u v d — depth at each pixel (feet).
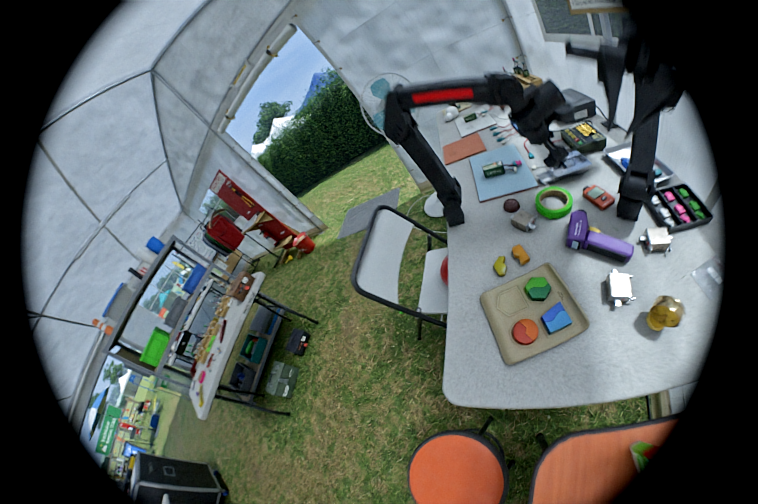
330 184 14.625
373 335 4.701
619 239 0.937
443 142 3.364
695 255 0.452
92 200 4.089
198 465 3.689
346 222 9.120
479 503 0.928
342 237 8.498
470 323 1.402
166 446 7.073
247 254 14.779
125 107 3.832
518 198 1.758
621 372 0.581
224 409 6.132
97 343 5.306
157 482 1.955
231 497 3.101
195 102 5.255
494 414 2.321
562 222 1.334
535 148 1.952
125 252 7.133
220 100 5.244
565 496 0.372
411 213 6.718
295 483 2.941
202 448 5.245
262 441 4.214
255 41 3.701
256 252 14.060
